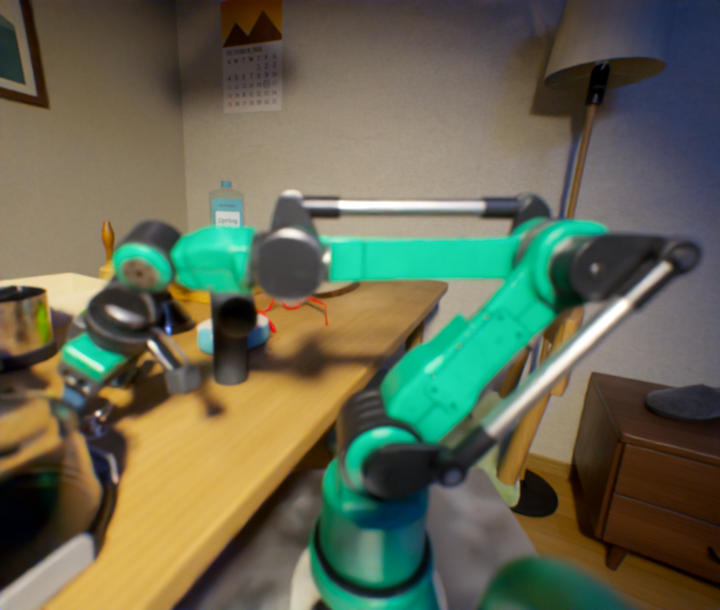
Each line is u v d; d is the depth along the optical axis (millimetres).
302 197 307
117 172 1516
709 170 1070
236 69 1593
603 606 100
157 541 255
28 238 1274
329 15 1397
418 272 291
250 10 1515
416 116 1345
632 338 1218
